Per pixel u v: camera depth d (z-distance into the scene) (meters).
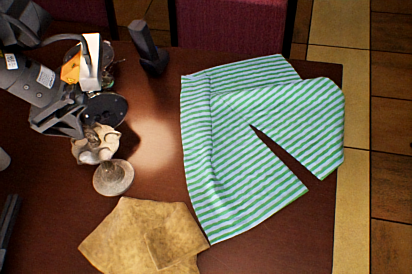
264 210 0.732
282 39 1.229
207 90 0.887
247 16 1.192
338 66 0.927
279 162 0.788
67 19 1.465
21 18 0.511
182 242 0.693
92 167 0.816
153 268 0.672
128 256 0.691
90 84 0.527
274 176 0.771
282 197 0.744
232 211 0.733
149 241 0.689
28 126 0.891
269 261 0.680
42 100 0.567
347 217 1.495
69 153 0.840
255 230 0.713
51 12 1.463
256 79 0.920
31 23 0.518
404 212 1.490
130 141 0.847
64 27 2.264
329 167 0.773
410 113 1.747
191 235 0.697
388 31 2.054
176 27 1.301
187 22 1.255
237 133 0.836
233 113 0.867
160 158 0.816
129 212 0.718
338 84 0.896
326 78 0.889
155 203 0.740
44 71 0.560
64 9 1.435
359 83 1.867
